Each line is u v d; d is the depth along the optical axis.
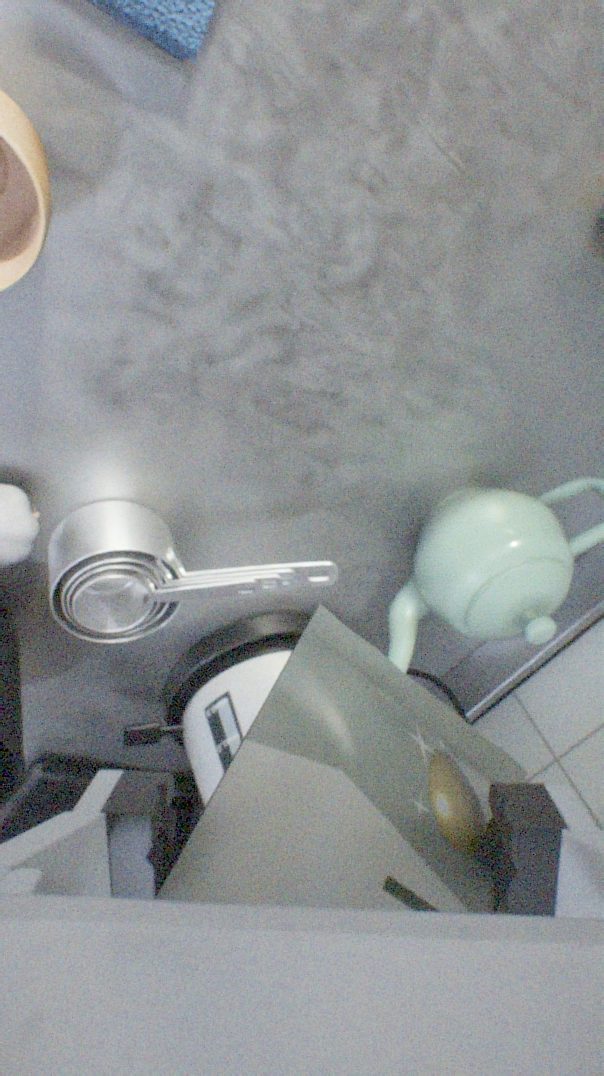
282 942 0.079
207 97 0.306
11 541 0.381
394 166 0.347
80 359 0.369
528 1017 0.069
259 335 0.388
